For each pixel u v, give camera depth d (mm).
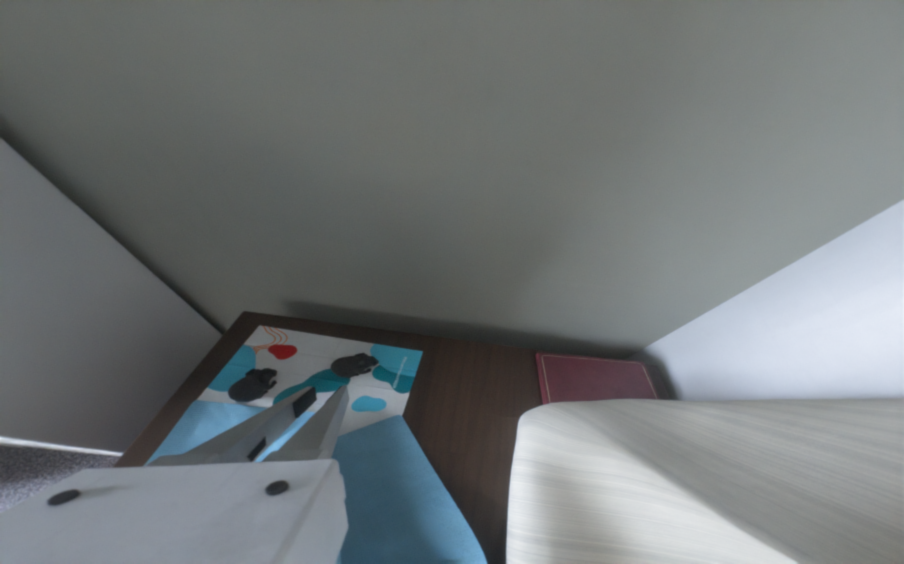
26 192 233
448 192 234
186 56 172
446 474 259
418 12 148
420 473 255
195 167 235
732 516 132
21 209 232
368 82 175
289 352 316
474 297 353
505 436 287
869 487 116
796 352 247
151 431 251
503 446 281
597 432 199
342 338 337
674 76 160
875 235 216
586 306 348
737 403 186
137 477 101
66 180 257
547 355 349
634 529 205
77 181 257
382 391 300
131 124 210
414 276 329
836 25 139
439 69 167
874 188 202
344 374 292
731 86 162
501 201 237
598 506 212
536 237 265
